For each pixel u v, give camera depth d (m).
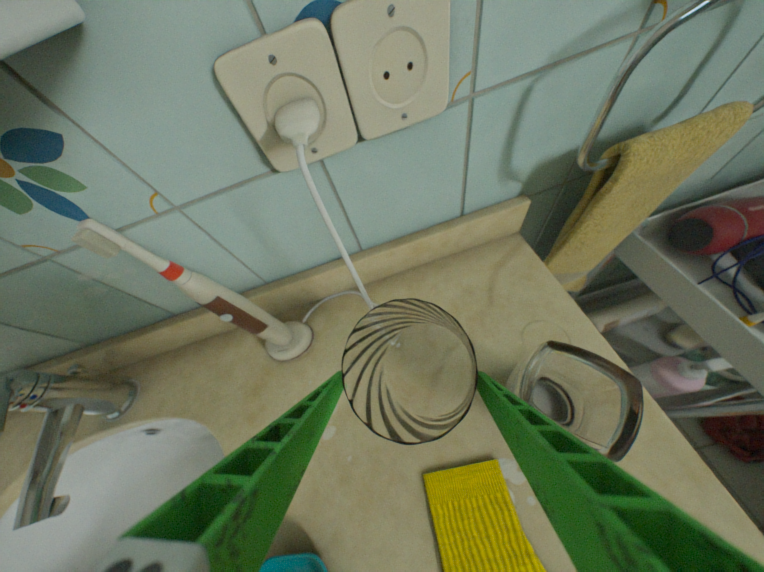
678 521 0.052
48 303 0.288
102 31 0.140
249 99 0.173
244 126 0.193
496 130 0.246
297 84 0.174
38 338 0.332
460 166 0.271
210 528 0.052
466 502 0.226
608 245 0.352
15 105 0.155
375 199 0.279
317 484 0.264
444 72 0.188
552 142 0.274
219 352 0.382
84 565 0.399
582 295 0.748
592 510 0.056
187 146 0.195
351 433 0.282
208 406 0.339
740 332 0.319
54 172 0.188
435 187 0.286
